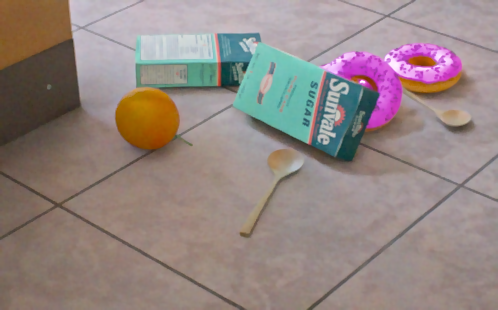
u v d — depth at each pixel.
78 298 1.080
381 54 1.531
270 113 1.326
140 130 1.271
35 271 1.117
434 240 1.157
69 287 1.095
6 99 1.306
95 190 1.244
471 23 1.615
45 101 1.358
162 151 1.315
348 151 1.278
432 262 1.125
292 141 1.332
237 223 1.186
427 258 1.131
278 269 1.117
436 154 1.304
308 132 1.290
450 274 1.108
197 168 1.282
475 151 1.309
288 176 1.265
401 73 1.421
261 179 1.260
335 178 1.261
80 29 1.608
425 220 1.188
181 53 1.441
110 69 1.498
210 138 1.340
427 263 1.123
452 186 1.245
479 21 1.621
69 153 1.312
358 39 1.572
